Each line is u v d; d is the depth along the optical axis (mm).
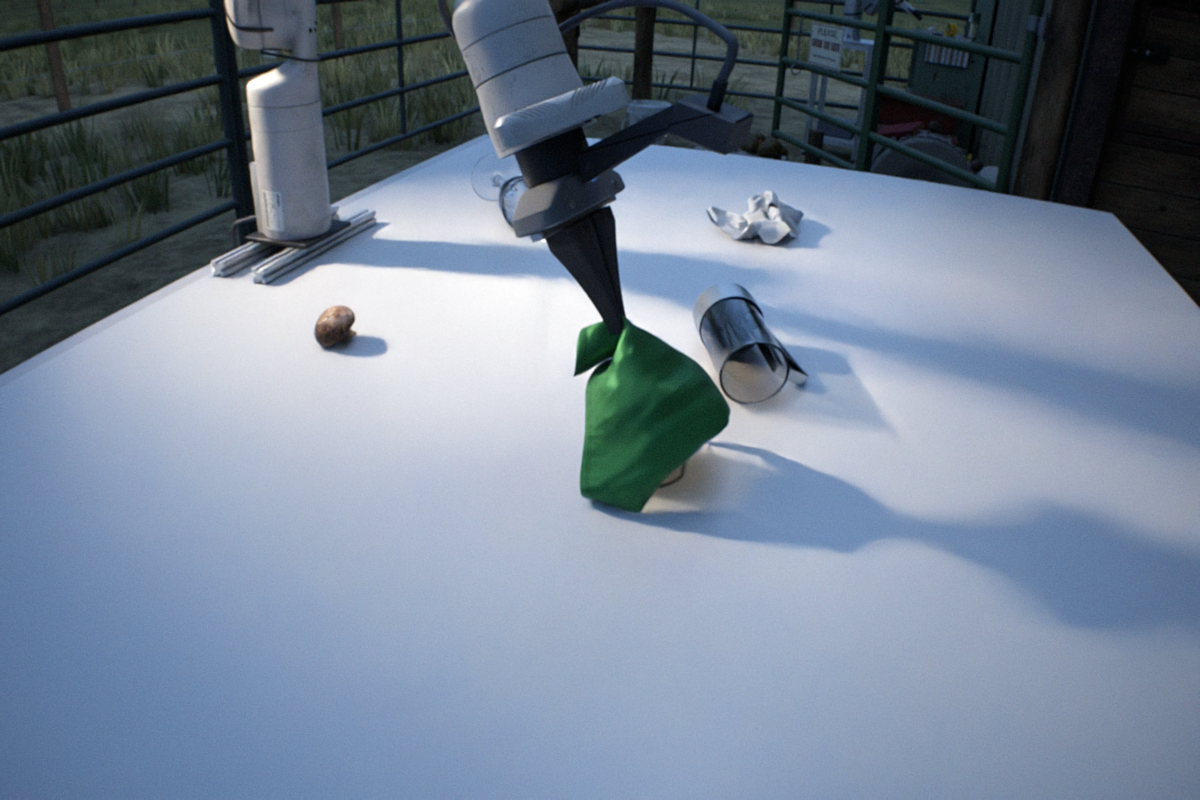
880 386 772
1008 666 458
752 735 415
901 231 1227
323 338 781
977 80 4661
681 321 885
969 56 4613
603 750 404
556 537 557
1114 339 904
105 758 371
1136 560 546
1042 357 848
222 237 3528
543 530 563
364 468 617
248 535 538
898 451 670
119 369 736
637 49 5449
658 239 1127
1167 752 396
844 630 486
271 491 584
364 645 459
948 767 396
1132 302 1020
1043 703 432
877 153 3698
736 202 1314
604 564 535
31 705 392
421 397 717
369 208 1212
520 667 452
